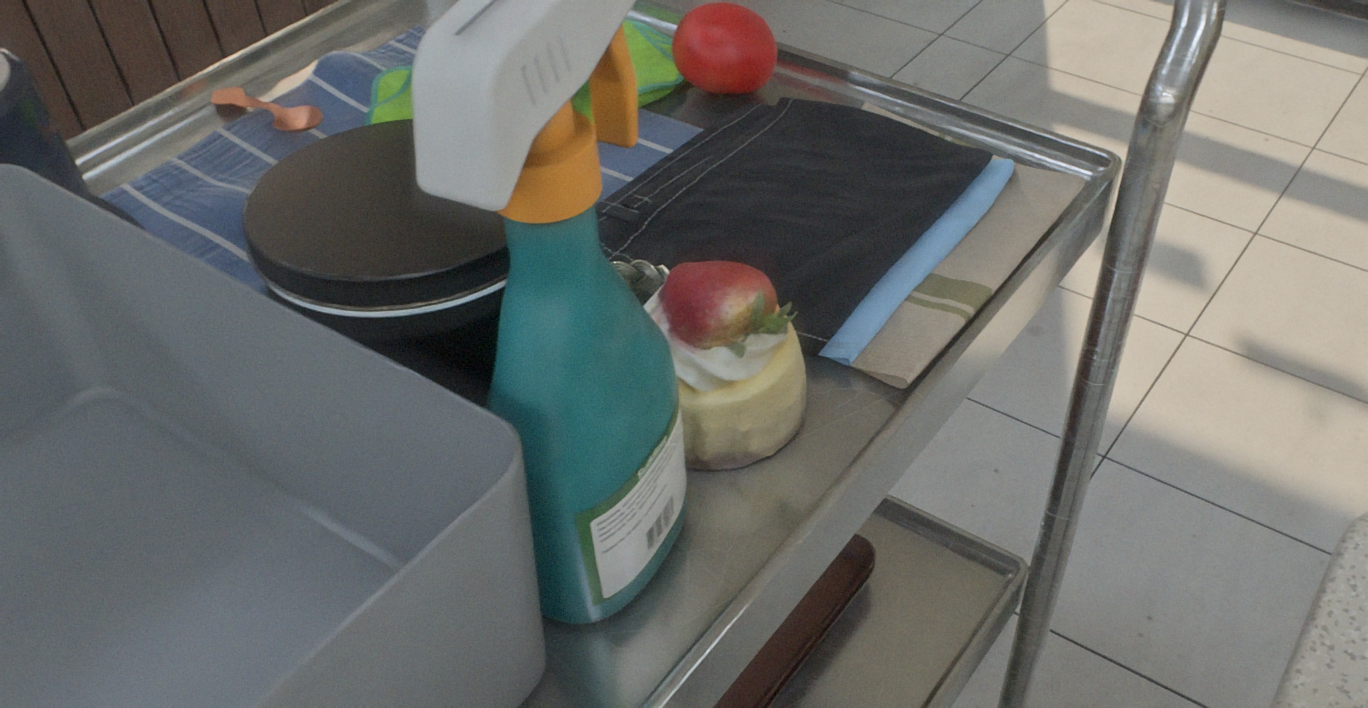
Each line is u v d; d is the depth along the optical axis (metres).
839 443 0.513
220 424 0.491
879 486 0.512
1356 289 1.910
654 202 0.614
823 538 0.480
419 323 0.399
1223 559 1.545
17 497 0.492
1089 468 0.773
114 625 0.449
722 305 0.475
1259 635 1.466
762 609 0.455
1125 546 1.559
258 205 0.415
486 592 0.369
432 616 0.349
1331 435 1.693
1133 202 0.626
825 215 0.594
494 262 0.398
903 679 0.831
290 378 0.430
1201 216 2.042
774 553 0.458
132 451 0.509
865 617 0.867
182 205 0.627
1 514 0.485
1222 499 1.613
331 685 0.322
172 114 0.687
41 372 0.512
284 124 0.652
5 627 0.448
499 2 0.309
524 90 0.309
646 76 0.699
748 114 0.682
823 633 0.833
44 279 0.494
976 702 1.403
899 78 2.349
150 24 1.716
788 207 0.598
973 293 0.558
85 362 0.522
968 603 0.875
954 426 1.707
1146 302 1.889
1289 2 2.554
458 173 0.310
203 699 0.427
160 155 0.662
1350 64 2.380
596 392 0.386
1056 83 2.334
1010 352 1.812
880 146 0.631
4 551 0.473
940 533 0.915
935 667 0.838
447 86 0.300
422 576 0.335
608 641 0.445
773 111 0.670
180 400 0.501
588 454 0.390
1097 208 0.625
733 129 0.669
